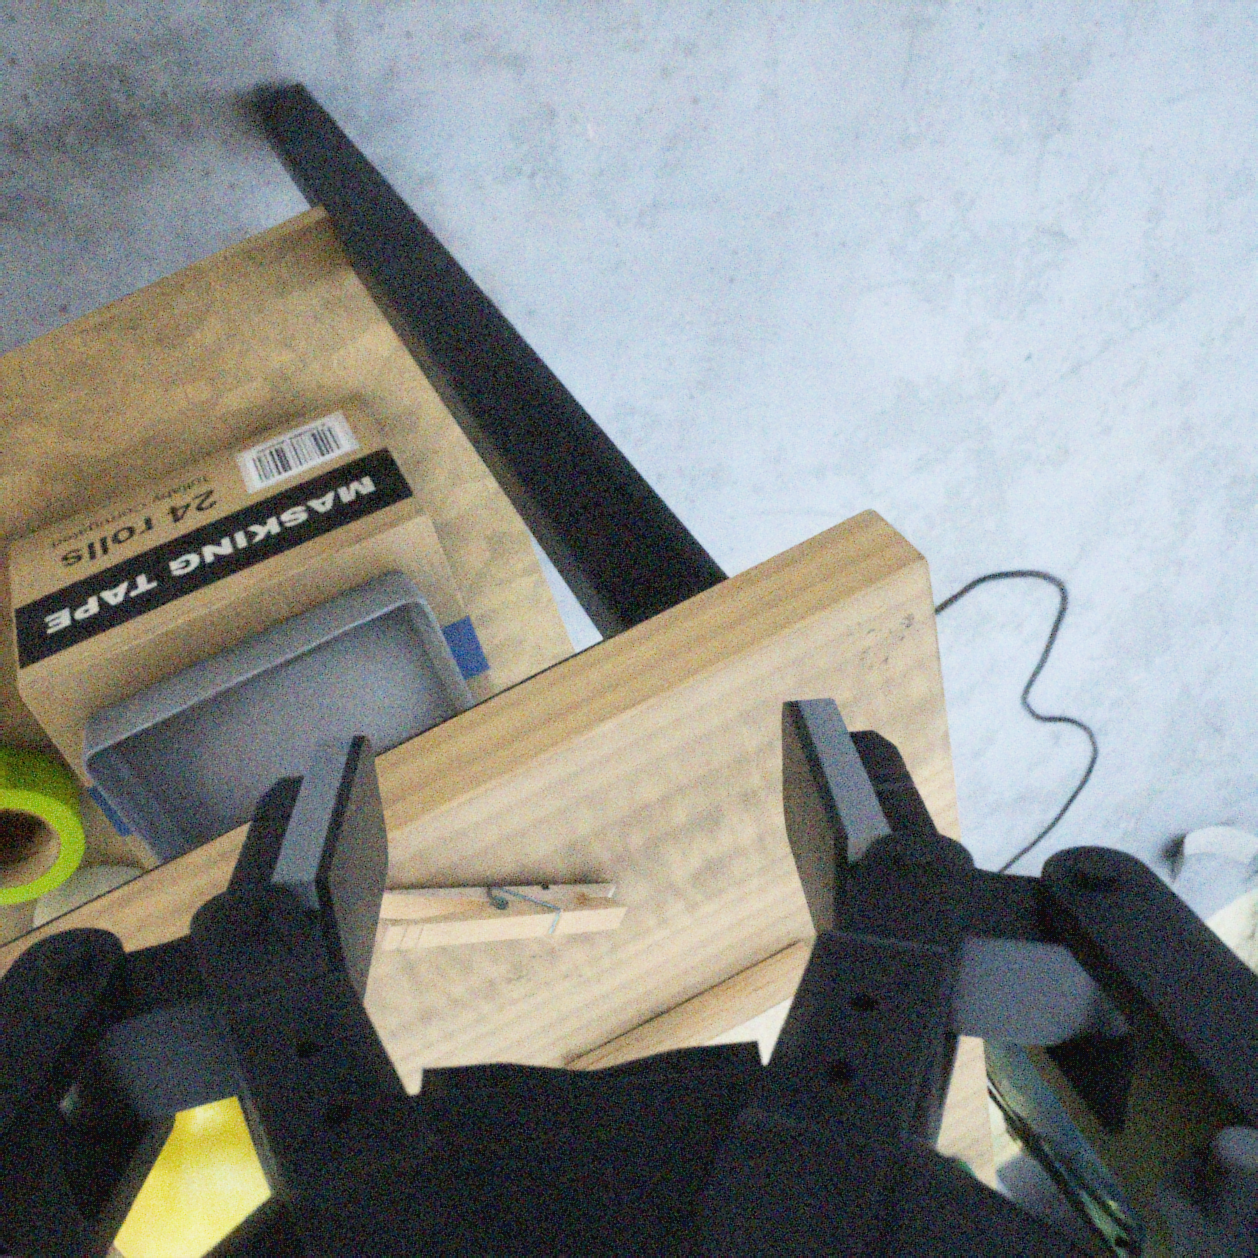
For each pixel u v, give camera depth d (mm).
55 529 845
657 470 1424
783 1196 90
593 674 402
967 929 136
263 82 1024
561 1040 470
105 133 995
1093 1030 136
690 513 1479
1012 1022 138
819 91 1236
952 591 1746
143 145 1013
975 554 1723
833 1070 106
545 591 1065
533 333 1264
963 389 1542
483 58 1087
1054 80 1337
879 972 116
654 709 389
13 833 982
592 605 514
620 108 1165
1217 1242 100
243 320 830
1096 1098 131
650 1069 116
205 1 969
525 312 1247
